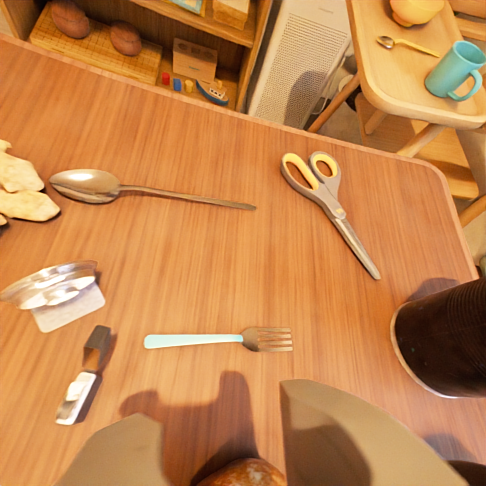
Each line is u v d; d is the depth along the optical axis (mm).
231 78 1513
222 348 292
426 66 649
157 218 334
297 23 1084
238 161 404
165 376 269
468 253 444
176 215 342
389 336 349
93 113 372
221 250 338
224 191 376
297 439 110
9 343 252
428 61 660
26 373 246
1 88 352
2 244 282
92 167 340
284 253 360
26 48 385
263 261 347
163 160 370
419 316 321
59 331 263
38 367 250
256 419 274
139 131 379
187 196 346
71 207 313
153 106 404
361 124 884
